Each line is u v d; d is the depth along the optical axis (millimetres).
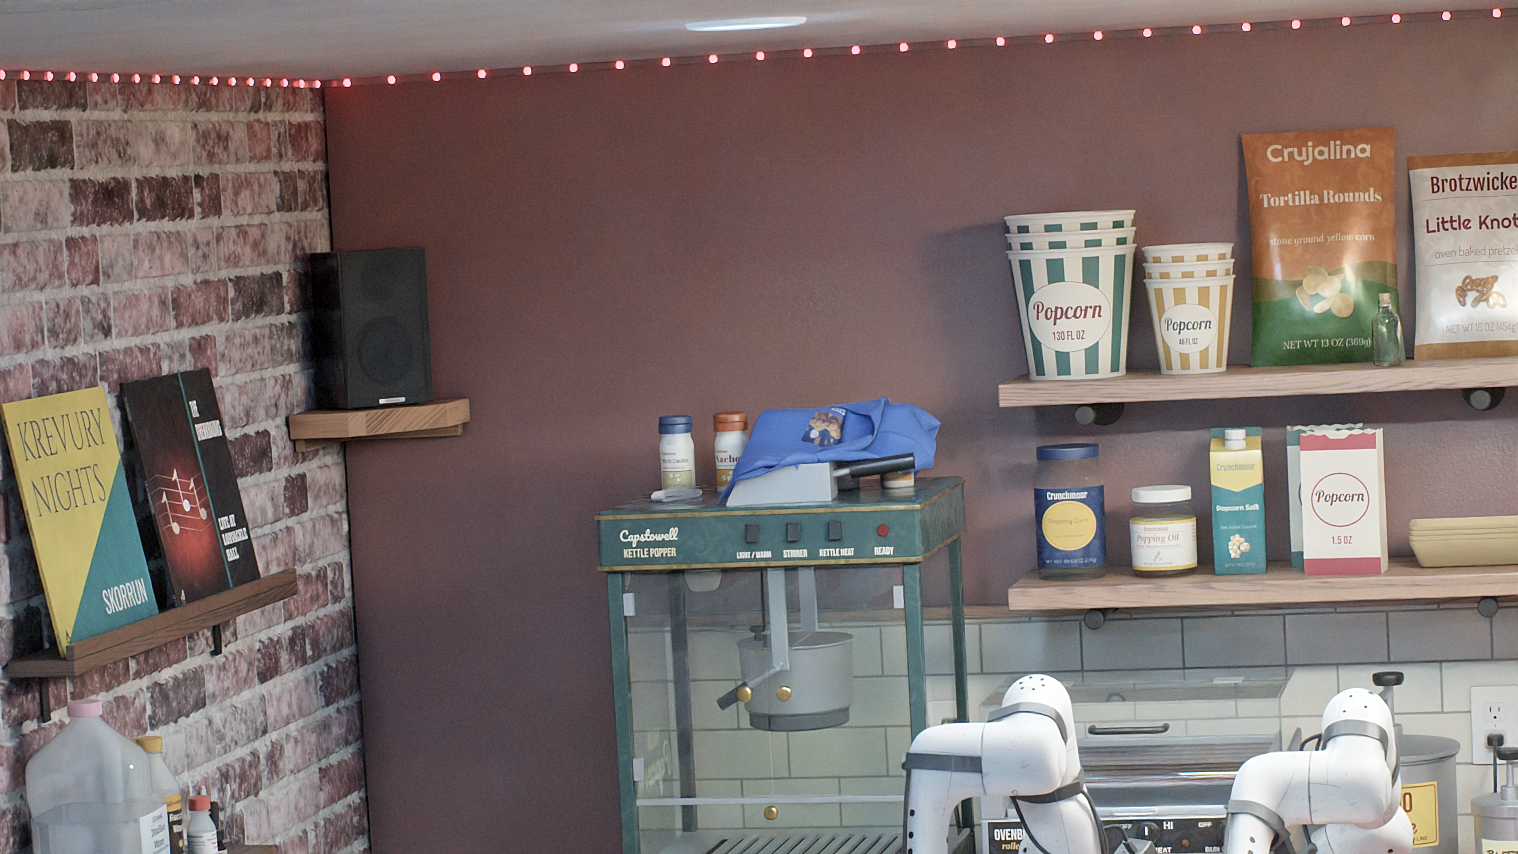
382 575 5625
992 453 5403
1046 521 5216
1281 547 5320
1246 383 5072
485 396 5567
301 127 5485
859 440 5062
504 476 5570
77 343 4630
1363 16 5237
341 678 5562
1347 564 5098
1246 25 5268
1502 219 5164
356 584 5635
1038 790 3938
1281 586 5082
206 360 5062
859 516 4921
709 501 5071
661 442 5202
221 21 3561
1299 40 5260
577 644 5564
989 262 5383
